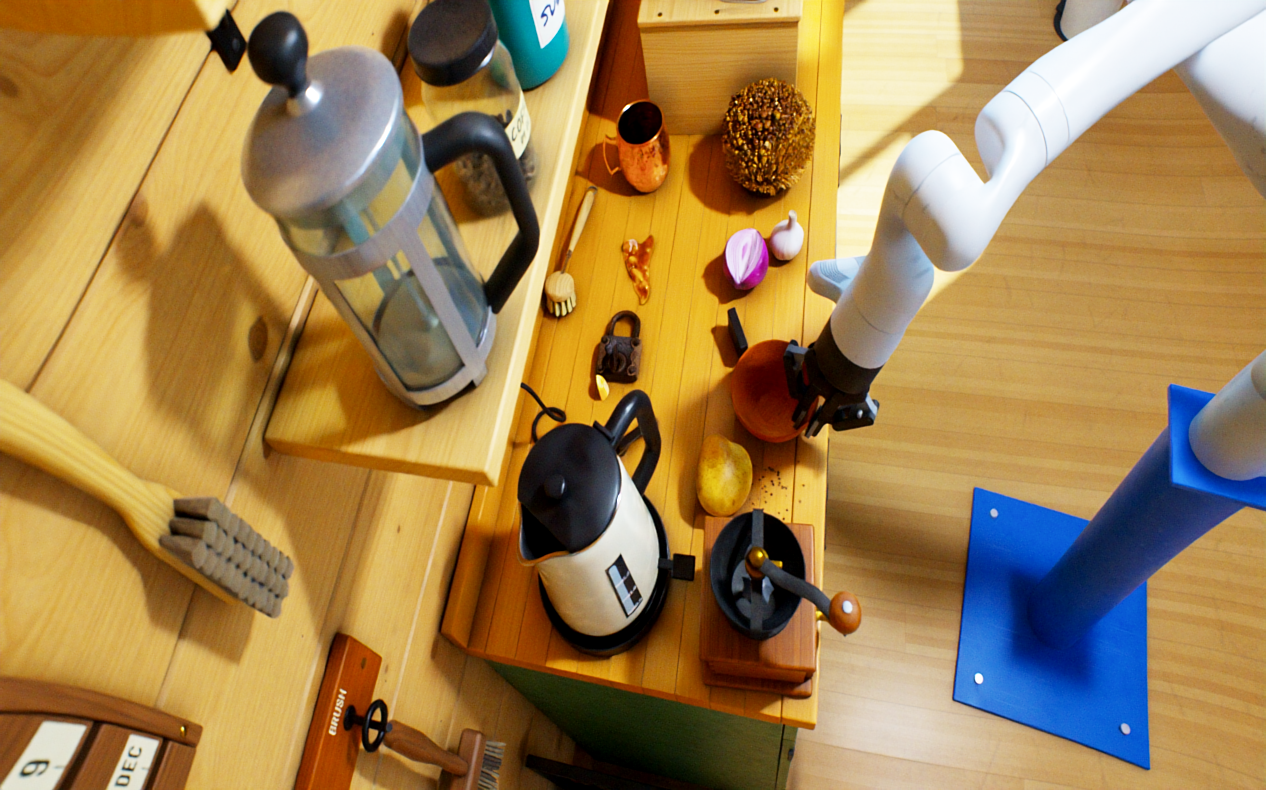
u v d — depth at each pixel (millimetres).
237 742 545
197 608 501
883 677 1650
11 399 342
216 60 487
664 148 1125
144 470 451
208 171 489
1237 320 1845
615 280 1118
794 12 1018
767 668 789
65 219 389
